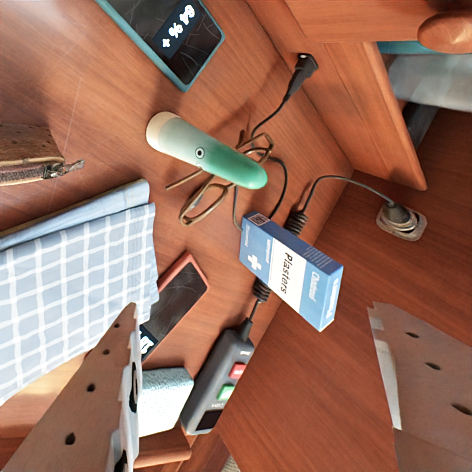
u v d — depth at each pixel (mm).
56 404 51
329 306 253
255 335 403
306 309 265
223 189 250
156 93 235
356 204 426
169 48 220
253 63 285
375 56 233
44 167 120
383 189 413
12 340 199
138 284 247
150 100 233
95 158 220
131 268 239
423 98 361
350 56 245
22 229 188
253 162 154
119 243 227
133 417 57
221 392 332
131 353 64
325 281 244
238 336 351
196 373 350
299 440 335
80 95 203
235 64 273
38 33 181
